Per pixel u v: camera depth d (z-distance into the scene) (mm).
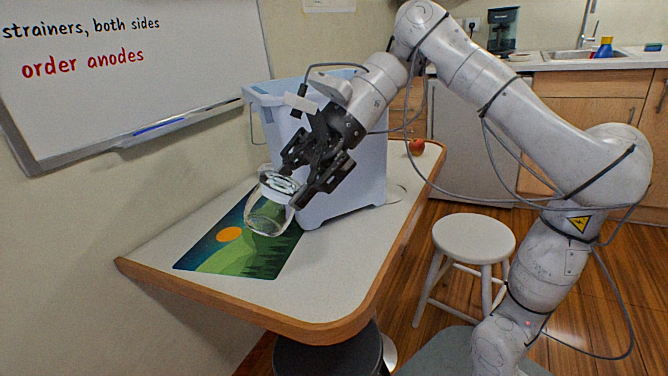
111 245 768
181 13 848
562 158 401
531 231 529
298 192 447
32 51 594
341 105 457
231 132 1067
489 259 1086
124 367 831
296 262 714
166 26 815
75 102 662
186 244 816
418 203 872
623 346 1232
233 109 1063
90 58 676
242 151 1122
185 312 983
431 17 452
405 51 496
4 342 614
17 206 609
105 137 719
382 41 2188
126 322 822
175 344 963
